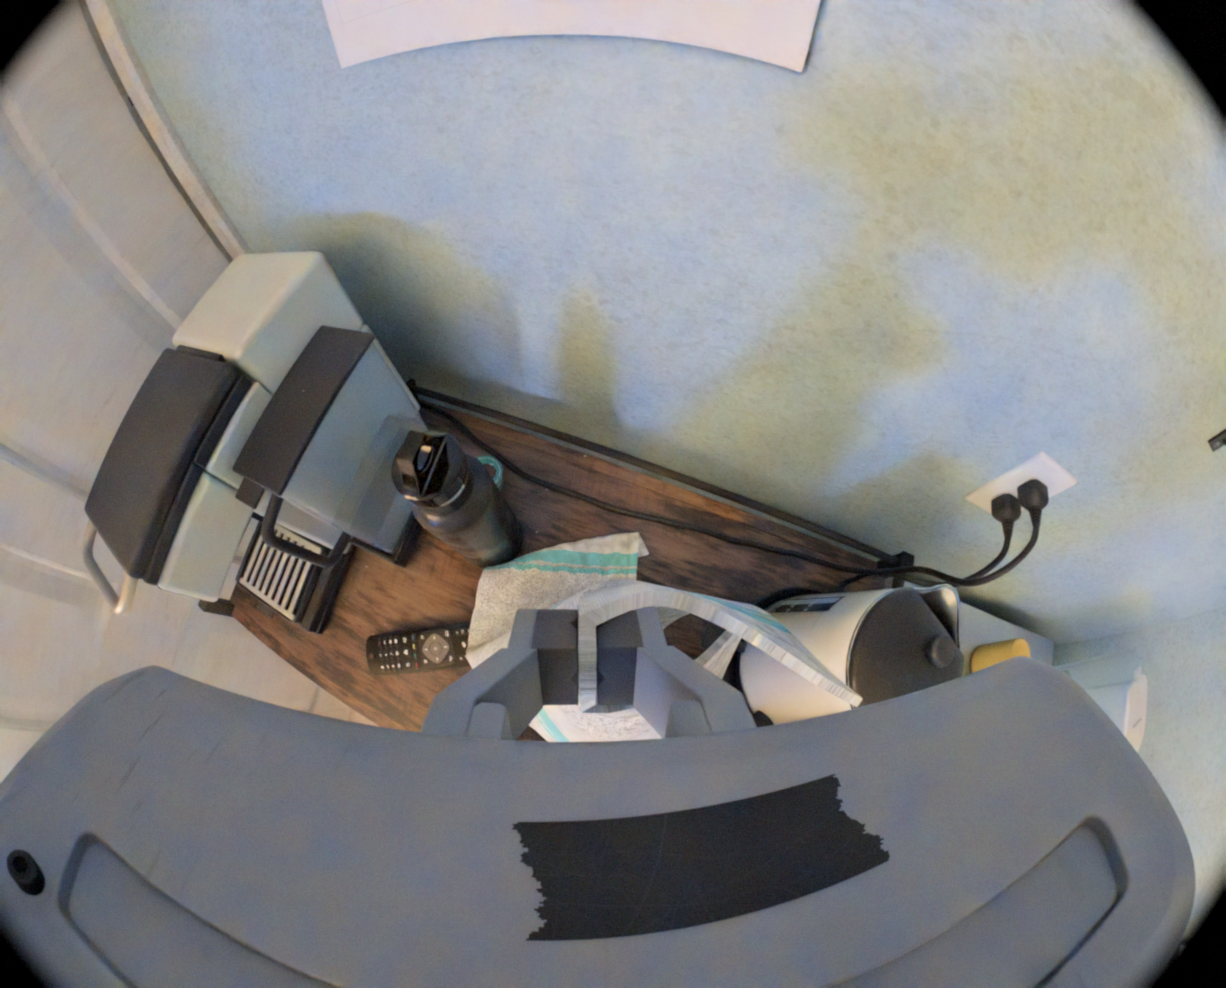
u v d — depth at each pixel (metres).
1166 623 0.225
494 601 0.418
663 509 0.499
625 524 0.493
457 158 0.222
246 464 0.255
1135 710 0.169
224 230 0.317
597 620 0.087
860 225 0.175
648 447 0.528
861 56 0.088
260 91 0.151
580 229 0.260
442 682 0.428
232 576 0.594
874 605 0.248
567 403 0.502
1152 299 0.068
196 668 0.518
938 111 0.091
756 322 0.282
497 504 0.355
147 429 0.208
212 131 0.181
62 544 0.233
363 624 0.448
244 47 0.103
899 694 0.219
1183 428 0.091
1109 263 0.081
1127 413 0.134
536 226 0.268
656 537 0.487
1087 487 0.213
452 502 0.298
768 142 0.155
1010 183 0.097
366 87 0.164
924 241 0.160
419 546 0.482
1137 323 0.088
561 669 0.084
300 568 0.421
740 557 0.479
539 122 0.185
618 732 0.127
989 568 0.291
